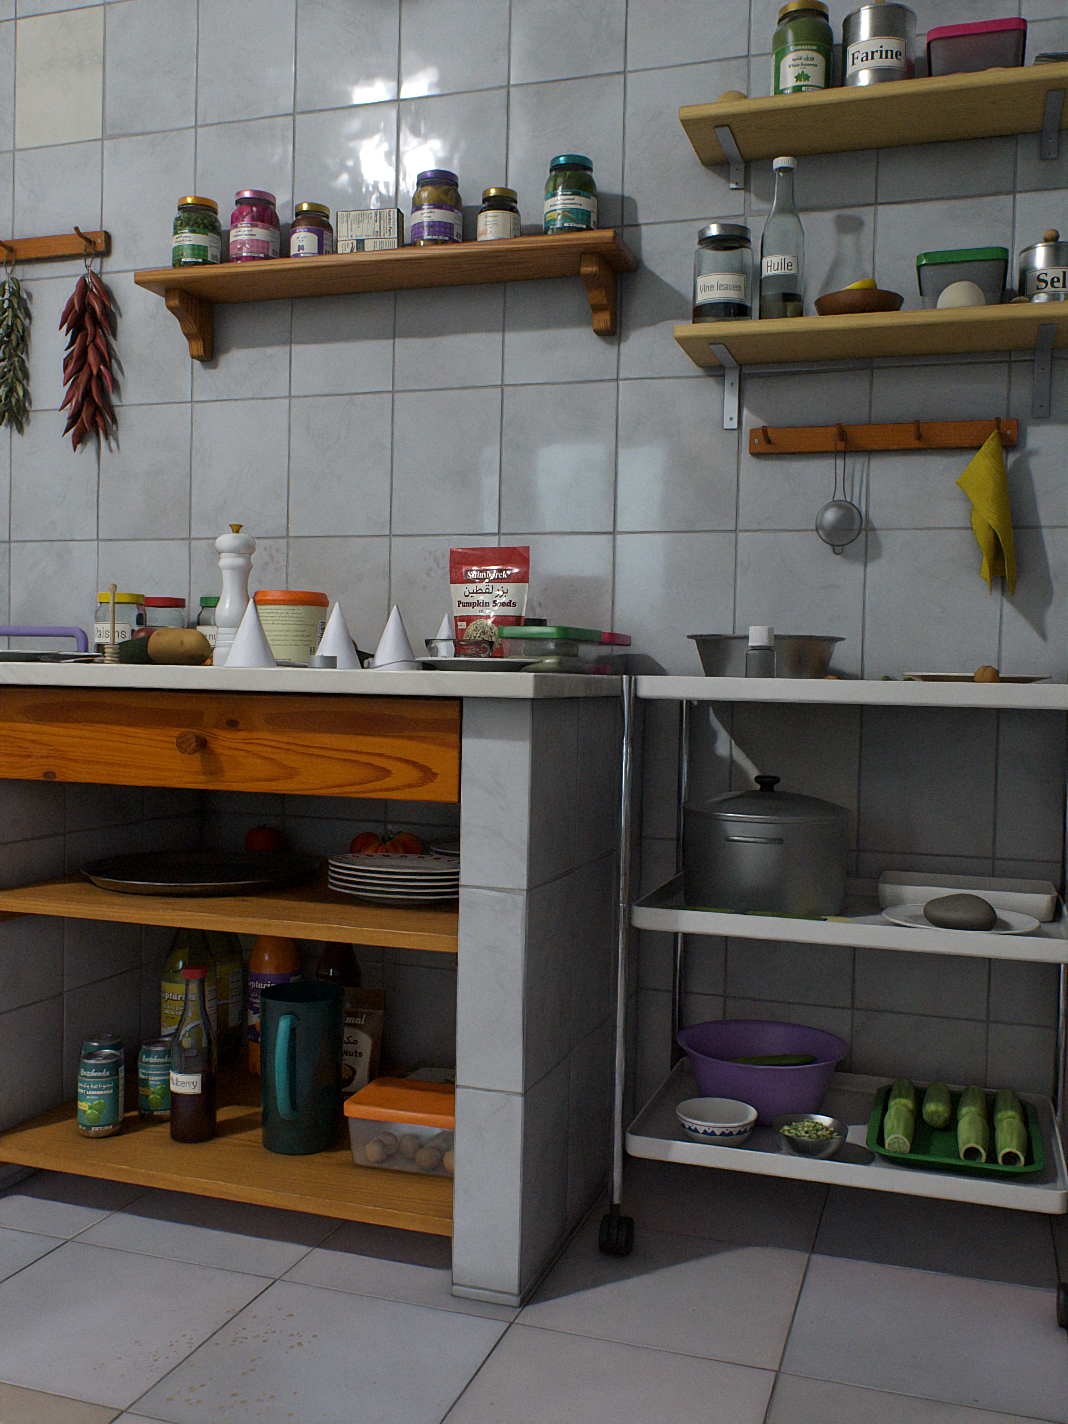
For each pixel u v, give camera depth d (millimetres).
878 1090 1937
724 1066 1818
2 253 2477
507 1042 1584
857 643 2017
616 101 2115
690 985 2113
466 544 2215
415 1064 2147
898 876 1974
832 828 1776
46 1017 1990
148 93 2388
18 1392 1378
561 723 1681
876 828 2015
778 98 1855
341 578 2290
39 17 2458
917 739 1993
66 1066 2038
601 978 1911
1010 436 1925
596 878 1867
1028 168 1924
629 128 2109
